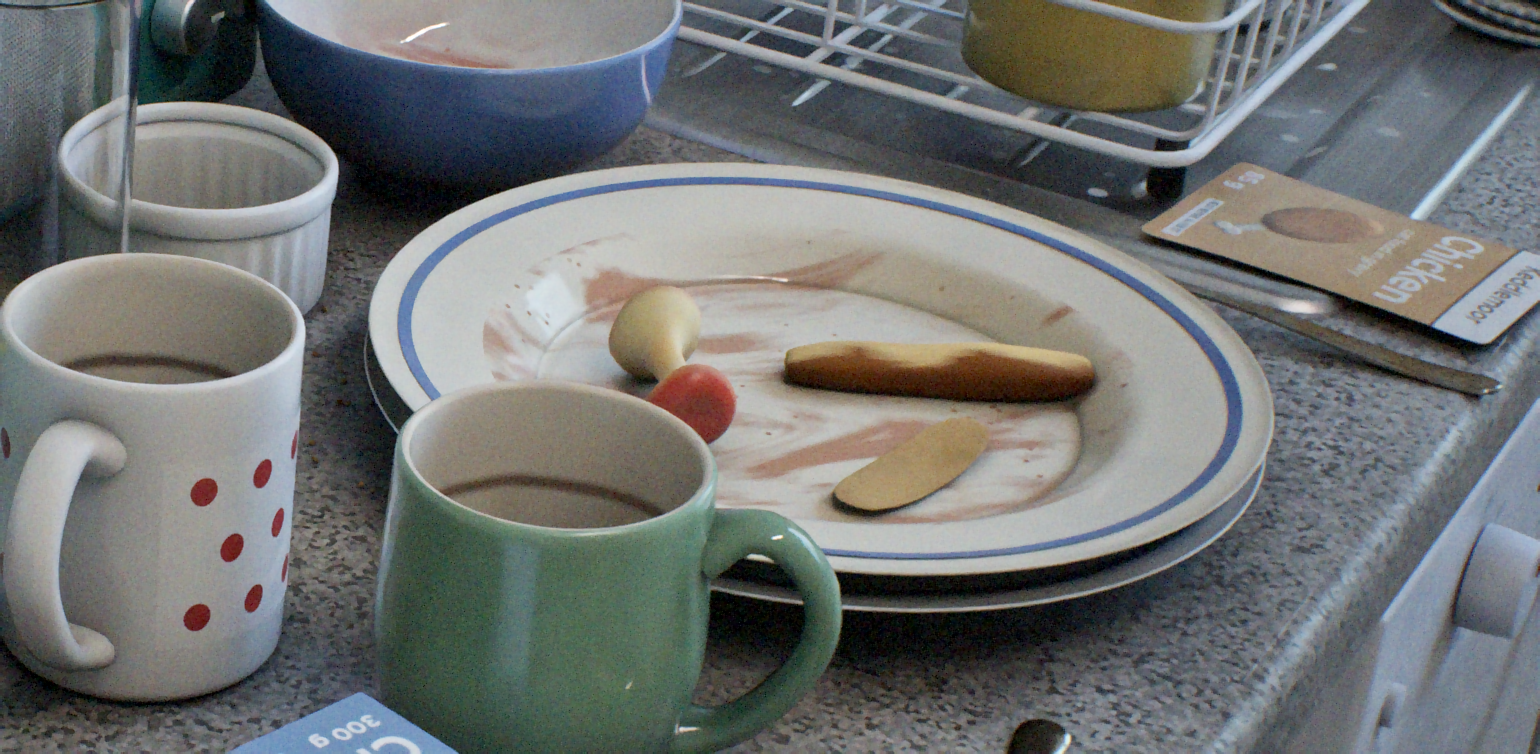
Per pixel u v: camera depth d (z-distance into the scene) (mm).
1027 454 1014
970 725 914
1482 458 1110
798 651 851
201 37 1189
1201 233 1191
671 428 866
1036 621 964
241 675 909
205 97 1232
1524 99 1328
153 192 1154
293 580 964
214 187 1155
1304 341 1132
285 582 919
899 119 1294
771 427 1022
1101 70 1235
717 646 944
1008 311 1085
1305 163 1265
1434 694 1310
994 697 927
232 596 893
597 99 1144
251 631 905
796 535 839
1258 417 1001
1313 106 1327
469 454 884
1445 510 1078
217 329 928
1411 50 1380
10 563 848
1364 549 1013
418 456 867
